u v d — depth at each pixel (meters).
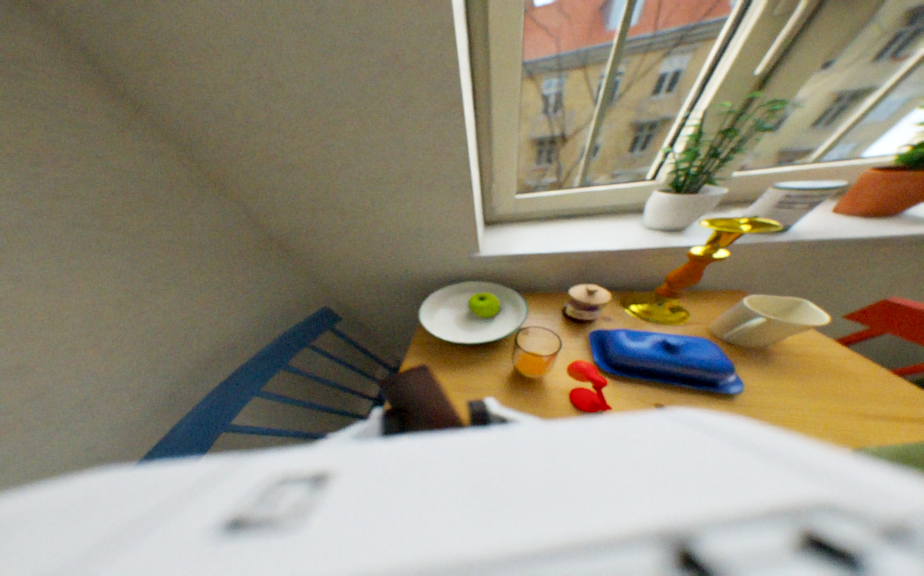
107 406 0.310
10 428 0.248
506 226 0.652
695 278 0.358
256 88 0.310
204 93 0.322
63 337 0.280
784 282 0.484
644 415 0.070
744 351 0.351
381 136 0.341
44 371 0.268
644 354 0.315
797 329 0.297
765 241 0.390
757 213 0.404
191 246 0.401
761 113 0.419
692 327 0.404
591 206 0.605
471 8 0.369
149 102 0.339
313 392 0.651
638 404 0.303
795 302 0.329
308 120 0.335
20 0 0.262
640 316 0.437
